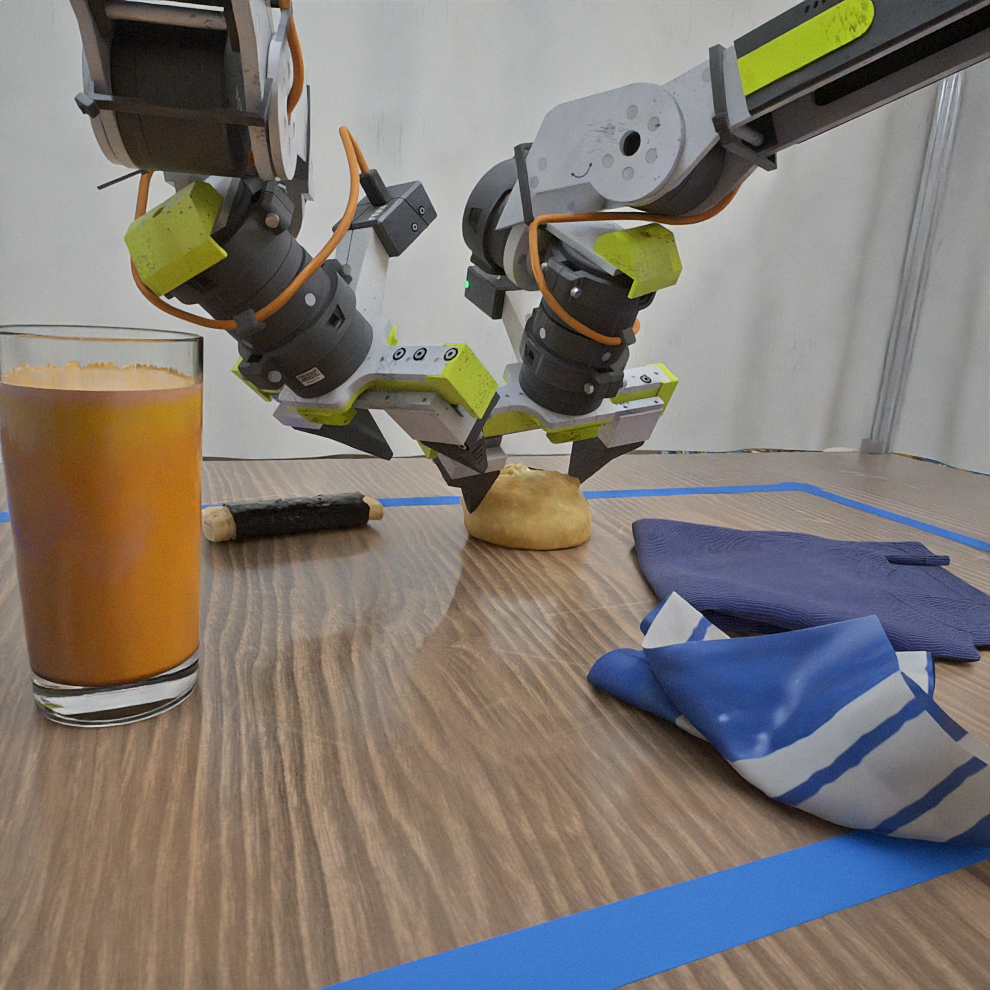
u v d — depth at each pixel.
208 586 0.419
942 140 0.936
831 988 0.193
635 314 0.429
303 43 0.667
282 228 0.342
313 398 0.404
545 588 0.452
